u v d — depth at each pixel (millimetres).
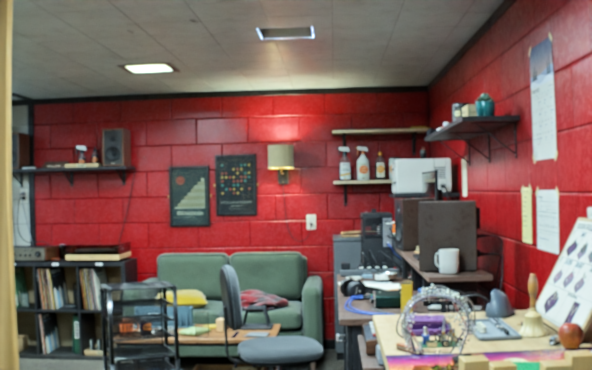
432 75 5450
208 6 3270
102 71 4913
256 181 6079
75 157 6157
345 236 5651
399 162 4670
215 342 4329
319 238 6051
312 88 6054
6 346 2283
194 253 5809
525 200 3013
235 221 6086
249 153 6083
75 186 6155
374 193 6031
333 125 6051
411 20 3629
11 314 2283
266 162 6076
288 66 4954
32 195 6167
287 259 5739
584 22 2202
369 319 3032
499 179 3500
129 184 6132
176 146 6114
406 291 3115
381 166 5906
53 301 5748
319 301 5236
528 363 1594
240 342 4322
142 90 5908
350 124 6044
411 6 3342
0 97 2288
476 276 3011
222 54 4454
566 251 2202
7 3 2290
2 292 2284
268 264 5742
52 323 5962
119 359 2873
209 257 5779
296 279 5733
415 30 3867
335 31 3870
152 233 6120
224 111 6096
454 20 3630
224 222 6090
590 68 2172
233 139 6091
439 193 3655
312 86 5949
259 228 6076
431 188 3695
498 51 3425
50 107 6171
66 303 6006
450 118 4934
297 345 3895
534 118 2838
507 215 3347
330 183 6049
